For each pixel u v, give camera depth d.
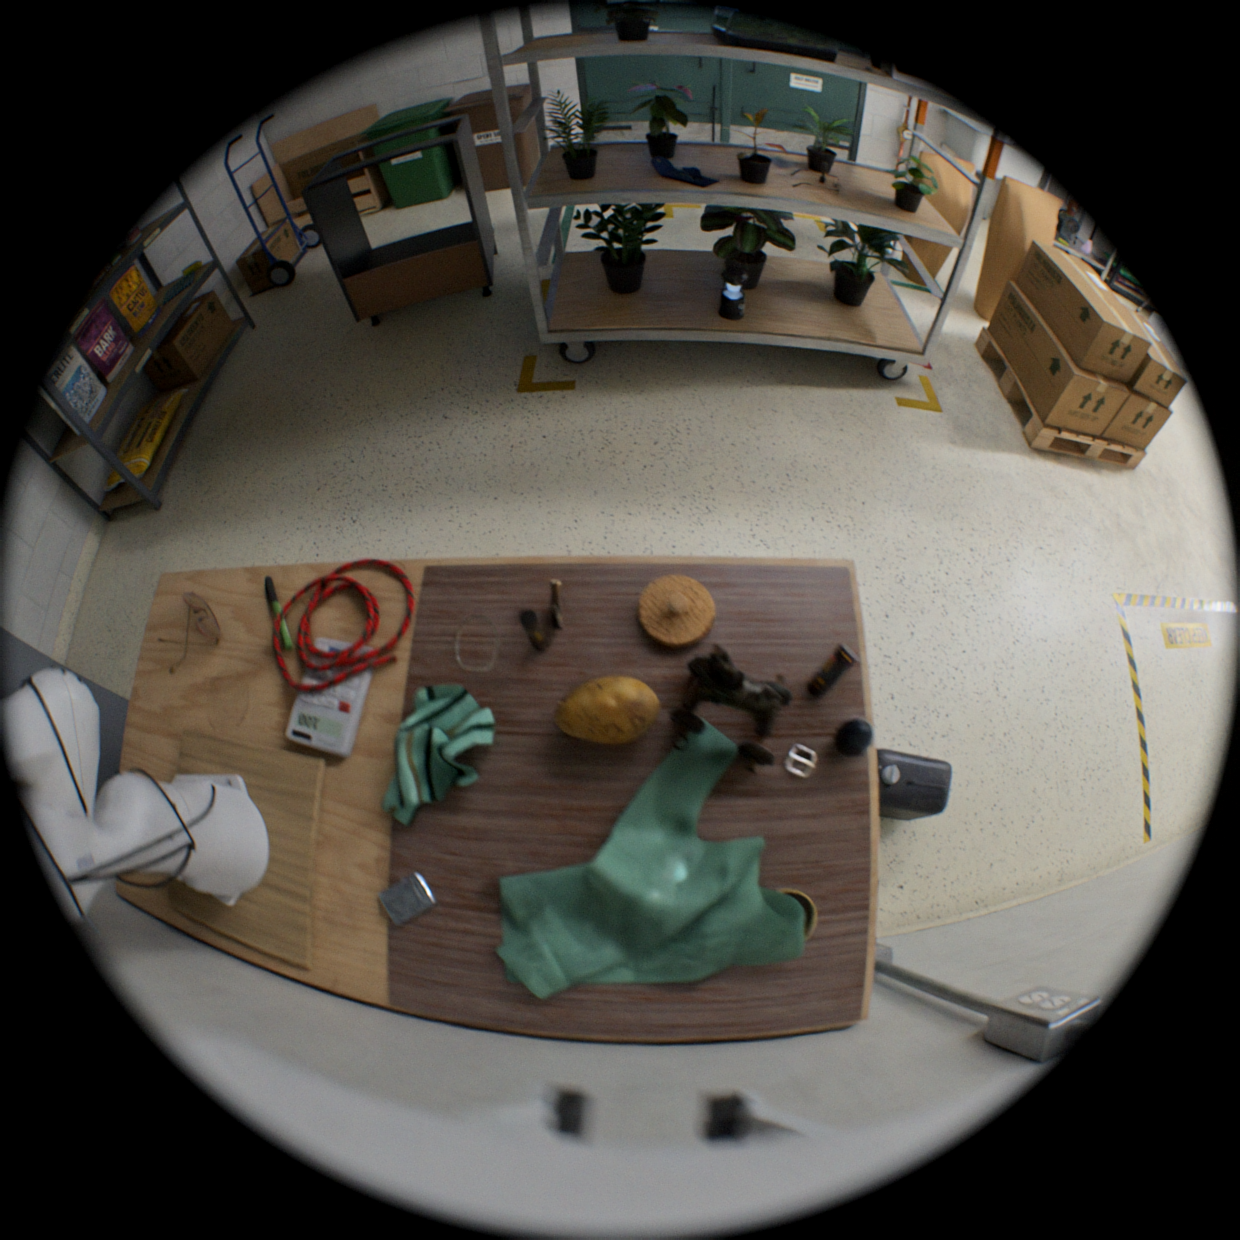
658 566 0.726
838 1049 0.437
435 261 1.816
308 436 1.866
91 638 1.612
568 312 1.727
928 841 1.227
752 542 1.574
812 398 1.781
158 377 1.930
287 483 1.784
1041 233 1.382
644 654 0.683
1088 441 1.574
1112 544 1.515
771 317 1.679
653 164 1.242
